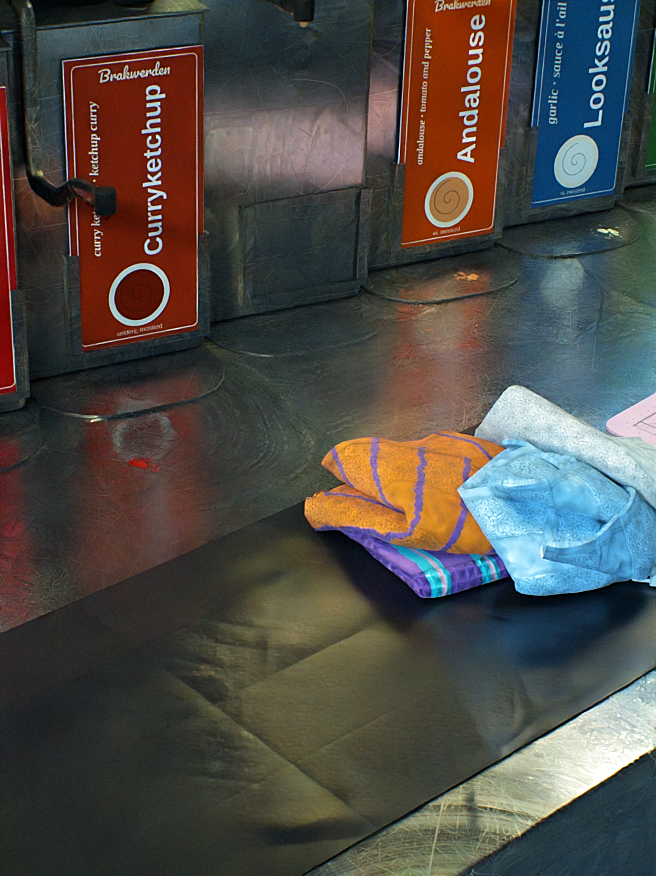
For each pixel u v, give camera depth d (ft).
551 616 3.753
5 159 4.143
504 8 5.160
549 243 5.633
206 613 3.713
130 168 4.479
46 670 3.523
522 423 4.047
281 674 3.538
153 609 3.728
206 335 4.810
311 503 3.995
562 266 5.492
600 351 4.950
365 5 4.776
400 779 3.259
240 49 4.653
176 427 4.462
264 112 4.773
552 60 5.495
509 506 3.803
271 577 3.850
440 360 4.862
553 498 3.732
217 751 3.314
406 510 3.797
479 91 5.248
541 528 3.795
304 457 4.346
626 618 3.757
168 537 3.992
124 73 4.354
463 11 5.094
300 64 4.760
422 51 5.085
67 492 4.155
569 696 3.504
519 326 5.081
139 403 4.550
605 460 3.938
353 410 4.578
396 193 5.252
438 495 3.829
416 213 5.334
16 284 4.303
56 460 4.289
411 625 3.707
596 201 5.829
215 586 3.815
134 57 4.348
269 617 3.717
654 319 5.158
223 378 4.698
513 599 3.807
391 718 3.421
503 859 3.121
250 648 3.614
